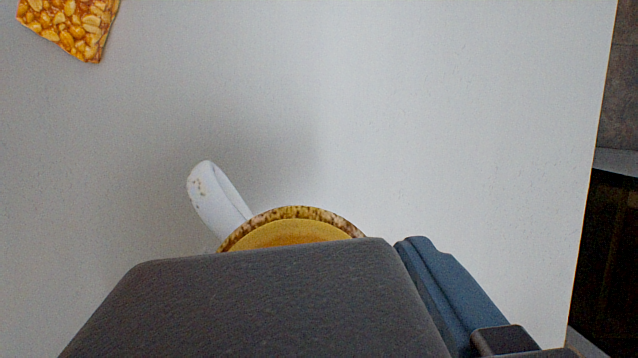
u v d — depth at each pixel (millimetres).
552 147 251
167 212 223
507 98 240
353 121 229
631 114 1220
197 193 94
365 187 238
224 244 92
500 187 251
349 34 219
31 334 225
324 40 218
